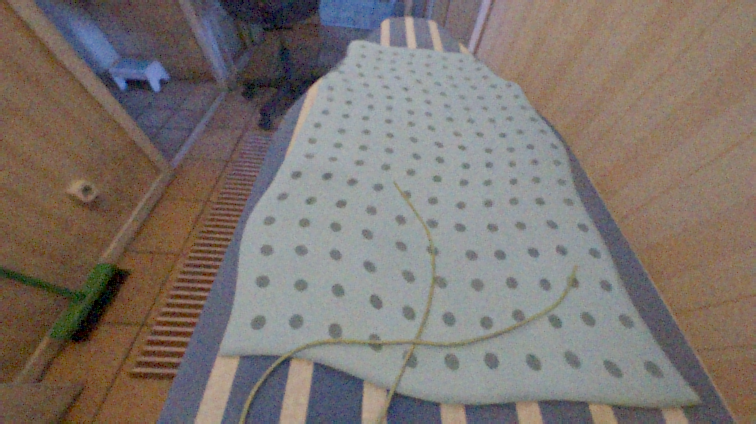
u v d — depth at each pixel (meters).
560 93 0.403
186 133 1.577
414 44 0.466
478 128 0.328
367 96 0.351
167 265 1.091
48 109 0.829
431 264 0.214
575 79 0.374
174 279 1.059
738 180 0.200
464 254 0.222
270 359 0.169
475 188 0.267
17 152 0.761
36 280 0.763
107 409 0.808
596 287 0.210
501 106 0.361
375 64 0.410
